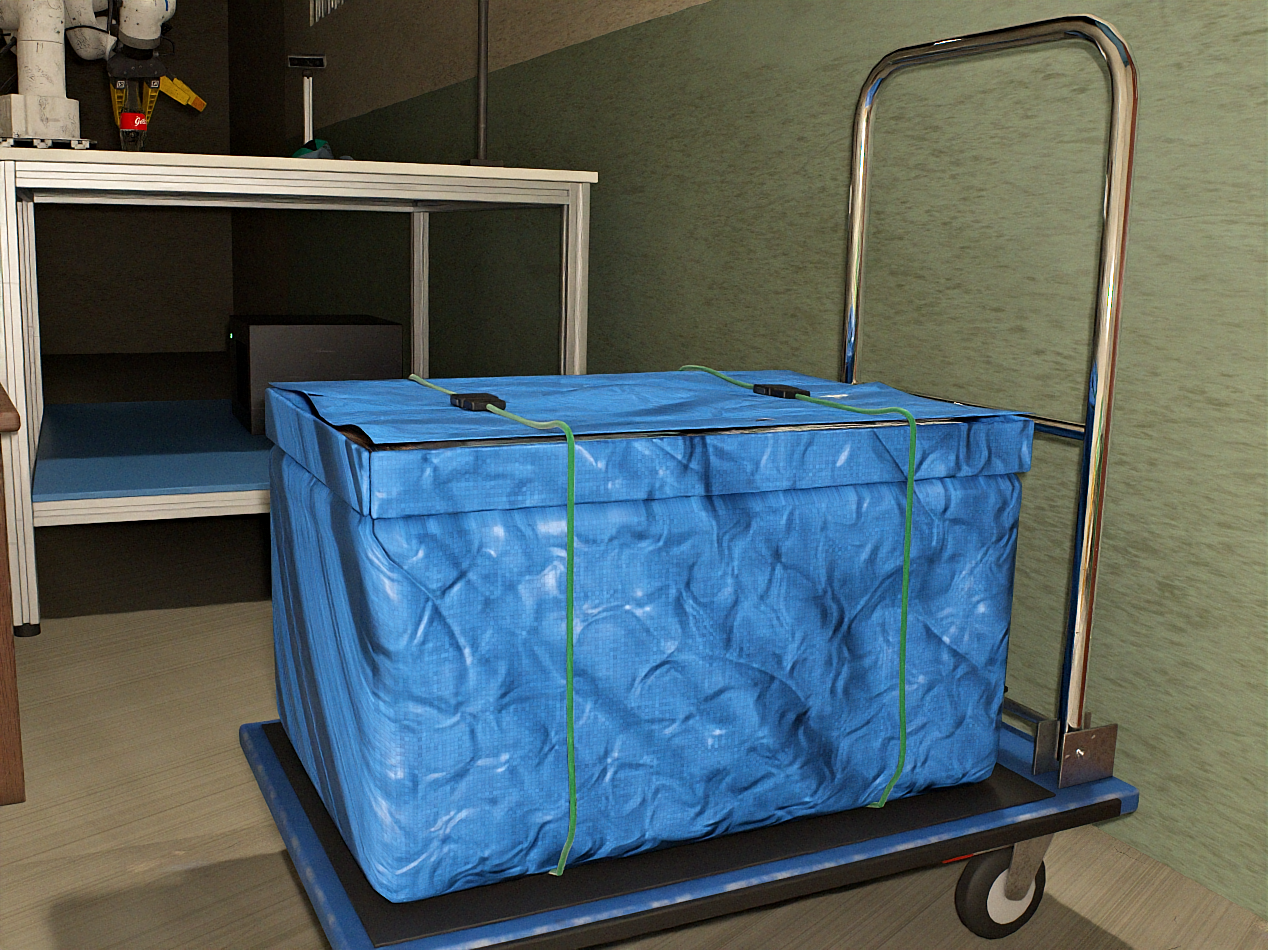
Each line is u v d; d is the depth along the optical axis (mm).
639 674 944
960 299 1588
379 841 888
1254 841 1233
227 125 6745
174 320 6800
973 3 1532
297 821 1052
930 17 1606
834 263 1829
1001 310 1522
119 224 6594
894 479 1025
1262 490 1207
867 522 1017
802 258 1902
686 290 2236
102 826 1362
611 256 2507
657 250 2327
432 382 1212
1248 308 1210
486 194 2172
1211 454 1259
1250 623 1227
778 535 981
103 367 5980
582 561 911
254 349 2569
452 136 3358
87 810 1398
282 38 5350
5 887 1224
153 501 2034
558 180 2210
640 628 939
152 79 2494
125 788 1458
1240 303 1218
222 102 6713
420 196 2126
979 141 1539
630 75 2387
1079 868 1327
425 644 866
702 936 1182
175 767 1522
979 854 1166
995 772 1182
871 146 1402
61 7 2201
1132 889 1284
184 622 2093
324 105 4693
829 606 1012
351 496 871
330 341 2629
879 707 1055
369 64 4085
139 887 1236
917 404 1158
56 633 2013
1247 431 1219
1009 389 1518
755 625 983
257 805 1428
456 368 3429
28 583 1977
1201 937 1191
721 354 2137
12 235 1882
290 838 1029
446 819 897
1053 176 1432
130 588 2283
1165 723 1329
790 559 989
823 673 1020
